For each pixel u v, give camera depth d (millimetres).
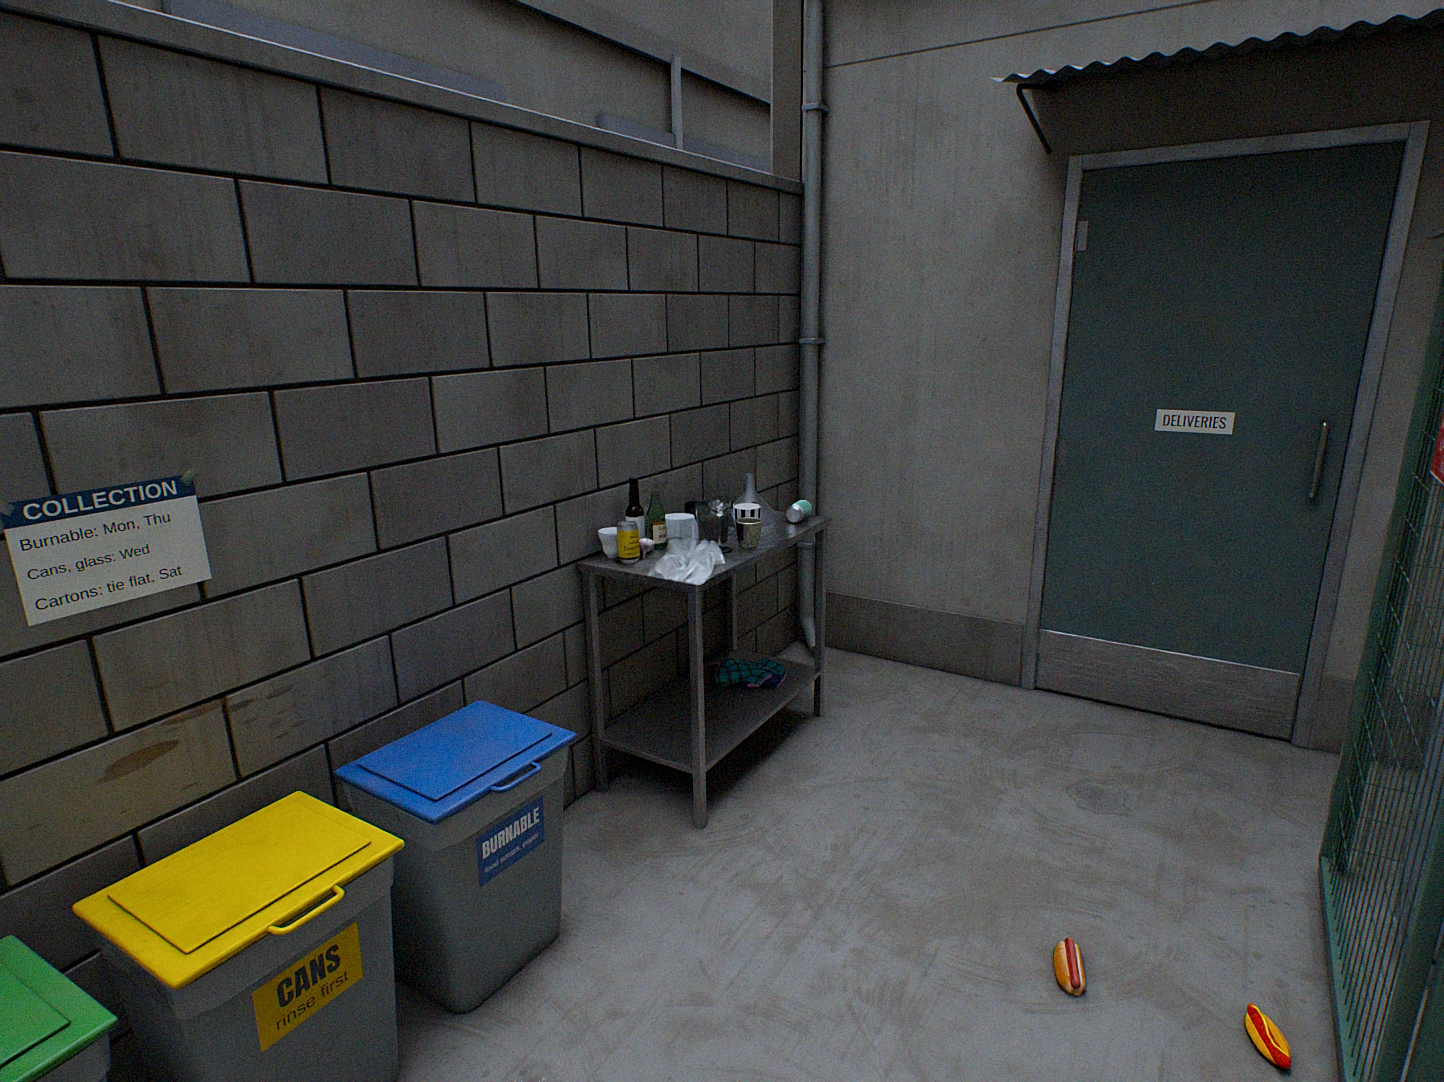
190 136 1516
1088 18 2824
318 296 1762
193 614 1631
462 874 1799
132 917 1418
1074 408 3140
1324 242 2638
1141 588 3167
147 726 1588
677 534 2789
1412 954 1316
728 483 3297
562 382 2424
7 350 1334
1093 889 2286
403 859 1823
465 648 2241
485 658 2308
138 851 1611
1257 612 2983
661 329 2794
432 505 2086
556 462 2446
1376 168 2532
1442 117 2430
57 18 1327
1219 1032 1832
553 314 2356
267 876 1504
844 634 3888
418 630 2100
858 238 3416
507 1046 1823
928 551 3581
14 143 1308
